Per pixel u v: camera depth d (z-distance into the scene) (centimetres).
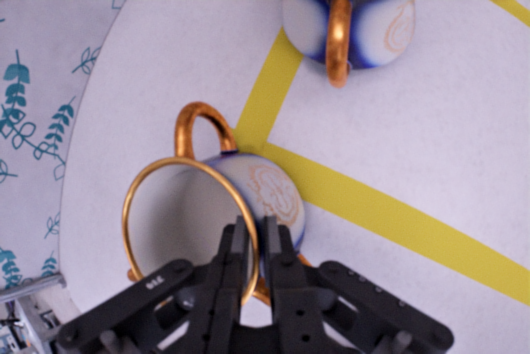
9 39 15.1
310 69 20.6
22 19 15.3
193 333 5.1
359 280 7.7
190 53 24.8
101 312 5.5
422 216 17.9
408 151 18.2
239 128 23.0
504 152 14.7
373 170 19.3
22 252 29.3
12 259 27.0
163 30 26.3
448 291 16.9
